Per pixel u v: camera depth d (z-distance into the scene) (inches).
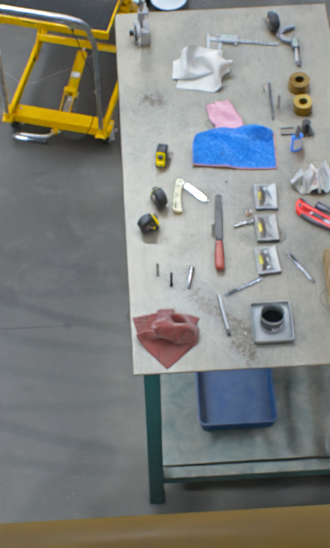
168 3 243.96
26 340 203.20
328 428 185.95
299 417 186.99
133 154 177.33
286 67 186.02
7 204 218.20
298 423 186.45
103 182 220.61
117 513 186.75
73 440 193.37
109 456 191.83
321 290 164.56
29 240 213.98
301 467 182.83
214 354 159.47
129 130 179.73
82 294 207.91
